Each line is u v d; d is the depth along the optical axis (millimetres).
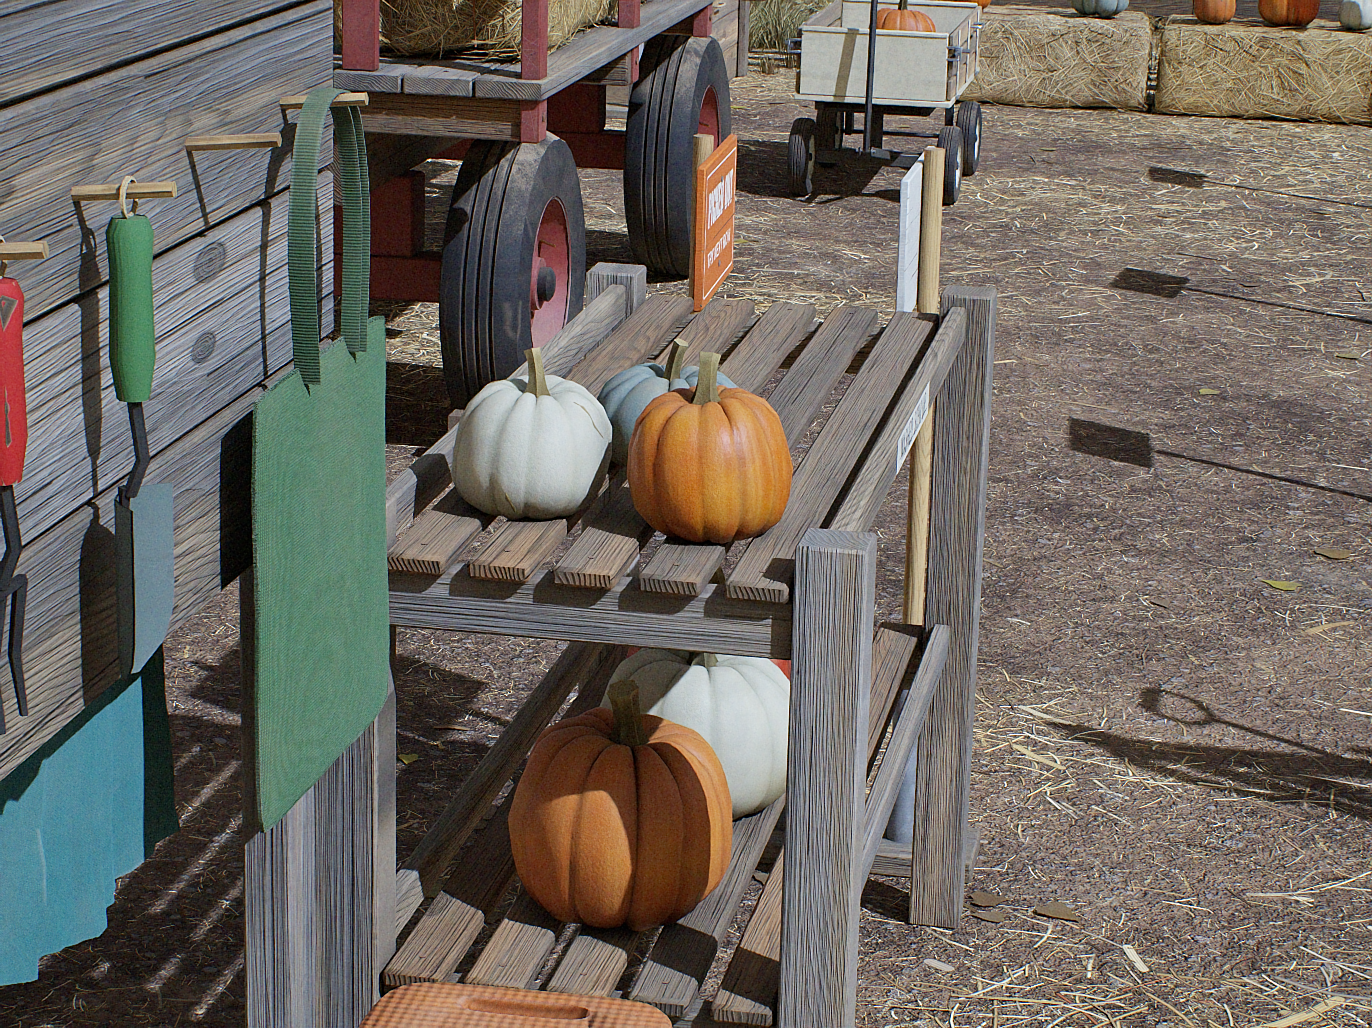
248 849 2721
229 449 2403
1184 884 4518
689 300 4224
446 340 6630
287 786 2479
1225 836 4707
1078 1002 4113
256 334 2447
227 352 2381
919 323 4116
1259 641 5645
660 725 3303
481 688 5277
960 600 4210
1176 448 7003
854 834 3008
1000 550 6171
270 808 2446
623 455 3320
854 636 2953
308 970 2795
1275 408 7403
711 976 4163
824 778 2997
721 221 4399
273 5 2424
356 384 2579
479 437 3117
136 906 4335
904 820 4543
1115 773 4960
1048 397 7447
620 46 6966
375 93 6362
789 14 15009
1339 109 11925
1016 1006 4096
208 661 5374
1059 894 4470
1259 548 6235
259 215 2431
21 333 1845
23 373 1852
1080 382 7609
